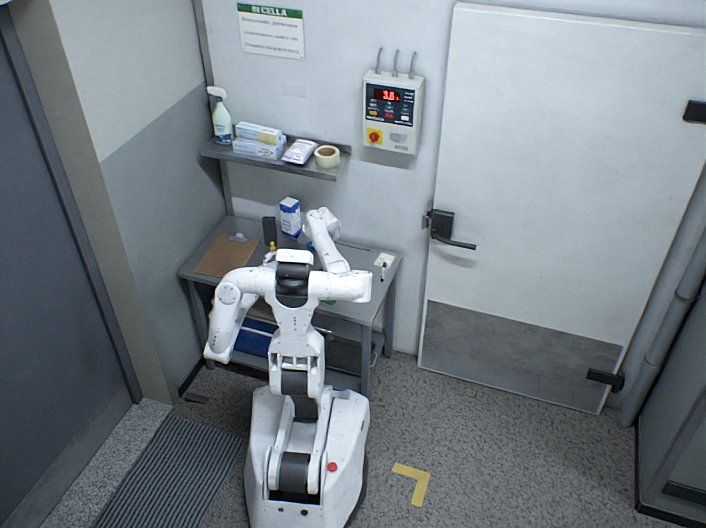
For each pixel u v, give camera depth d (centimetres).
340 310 277.8
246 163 283.5
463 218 274.6
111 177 241.5
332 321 285.5
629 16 210.9
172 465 301.0
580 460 302.9
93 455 304.4
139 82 245.4
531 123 237.1
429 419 321.5
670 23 208.0
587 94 223.3
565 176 245.7
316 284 216.2
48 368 260.4
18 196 225.7
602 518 280.3
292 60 266.0
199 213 311.8
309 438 273.9
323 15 248.9
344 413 279.4
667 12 206.7
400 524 278.5
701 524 272.1
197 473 297.7
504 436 313.5
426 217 276.4
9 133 216.0
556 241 265.4
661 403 282.5
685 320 274.1
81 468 297.2
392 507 284.6
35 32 205.0
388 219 300.9
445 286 302.6
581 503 285.8
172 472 298.1
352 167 289.4
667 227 244.1
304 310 221.6
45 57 210.1
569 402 322.1
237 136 284.8
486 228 273.7
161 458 303.9
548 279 279.0
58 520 280.4
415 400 330.8
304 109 279.1
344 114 273.5
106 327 292.3
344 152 285.1
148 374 316.9
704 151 221.5
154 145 263.7
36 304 245.9
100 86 224.9
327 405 274.9
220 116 281.8
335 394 294.4
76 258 262.3
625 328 281.0
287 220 305.6
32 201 232.5
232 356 334.1
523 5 220.4
